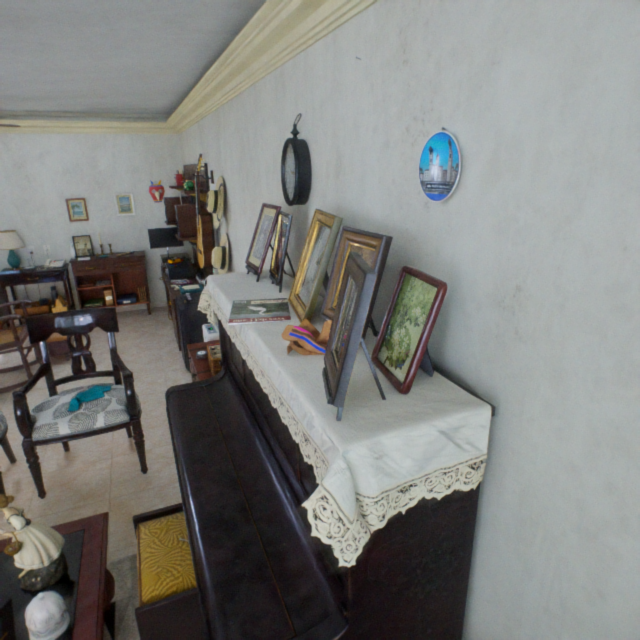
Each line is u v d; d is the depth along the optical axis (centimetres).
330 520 82.5
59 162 533.1
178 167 584.3
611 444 76.5
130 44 243.5
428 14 104.1
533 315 88.1
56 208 545.7
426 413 93.1
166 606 145.4
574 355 80.8
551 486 89.9
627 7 64.4
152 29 218.3
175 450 185.8
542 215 82.9
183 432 185.8
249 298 178.7
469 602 122.0
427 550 103.8
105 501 259.4
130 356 461.4
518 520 100.0
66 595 184.8
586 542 84.0
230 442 178.2
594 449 79.7
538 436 91.3
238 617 108.5
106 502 258.6
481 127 93.8
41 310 539.1
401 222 126.9
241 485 154.1
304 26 159.0
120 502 258.4
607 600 81.4
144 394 382.7
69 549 226.7
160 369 430.1
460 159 99.4
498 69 87.5
